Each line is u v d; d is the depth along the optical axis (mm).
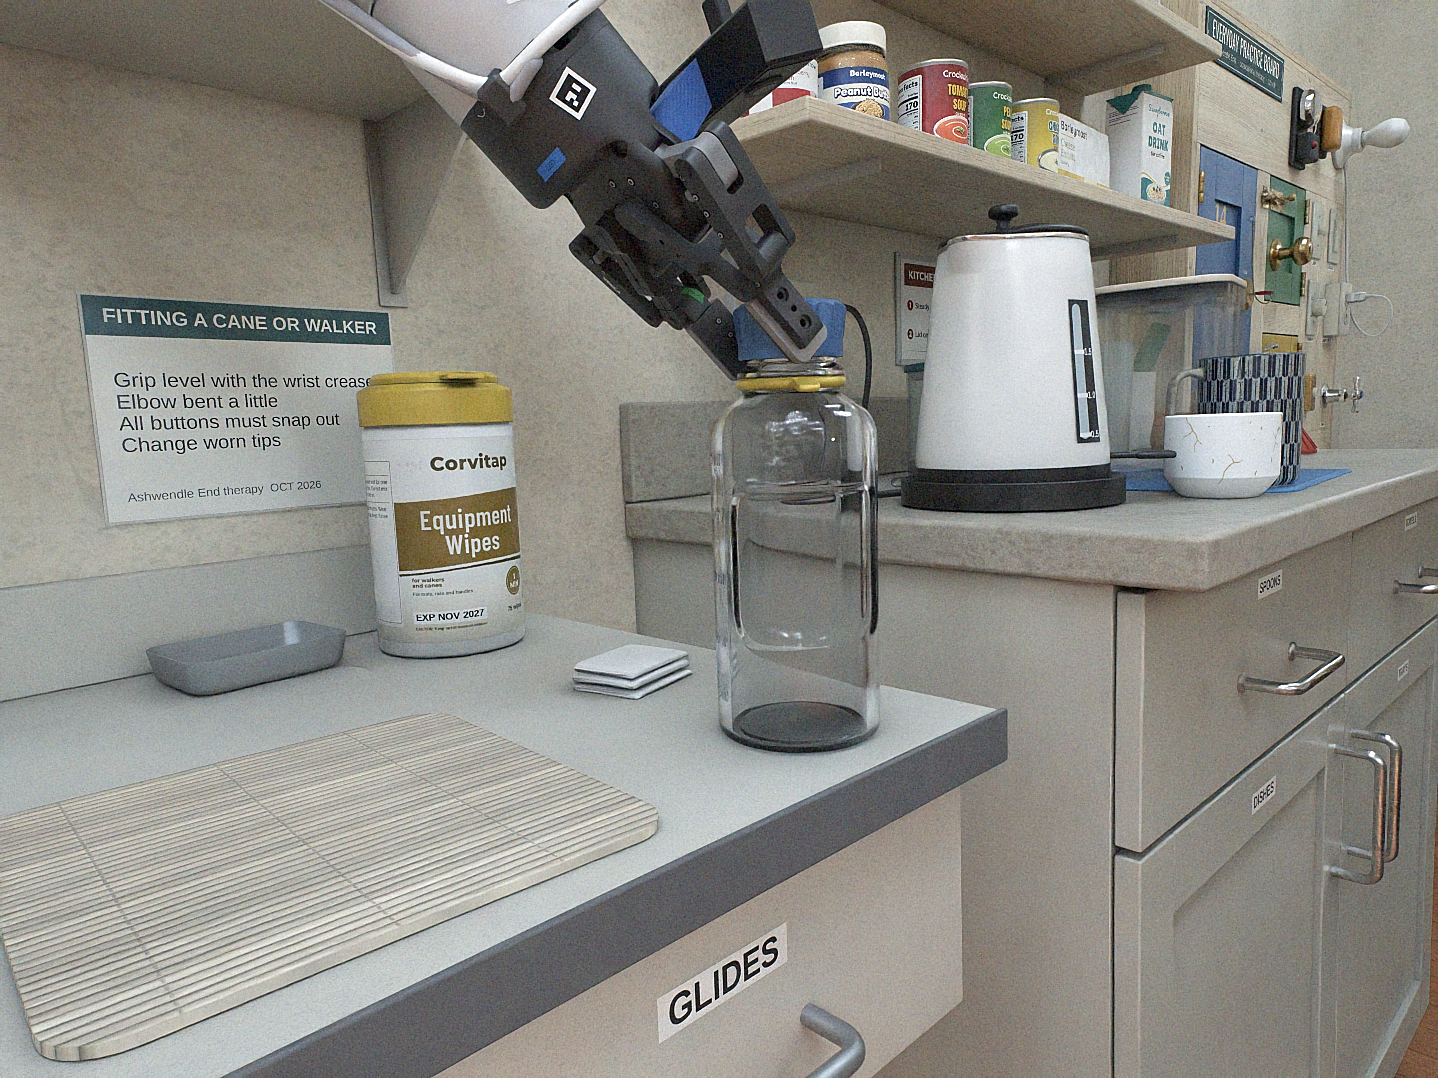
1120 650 634
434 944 304
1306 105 1904
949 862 514
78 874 355
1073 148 1306
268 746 502
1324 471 1006
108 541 658
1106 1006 669
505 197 853
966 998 751
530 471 889
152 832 389
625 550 975
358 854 360
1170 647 655
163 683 631
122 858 367
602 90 381
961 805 733
